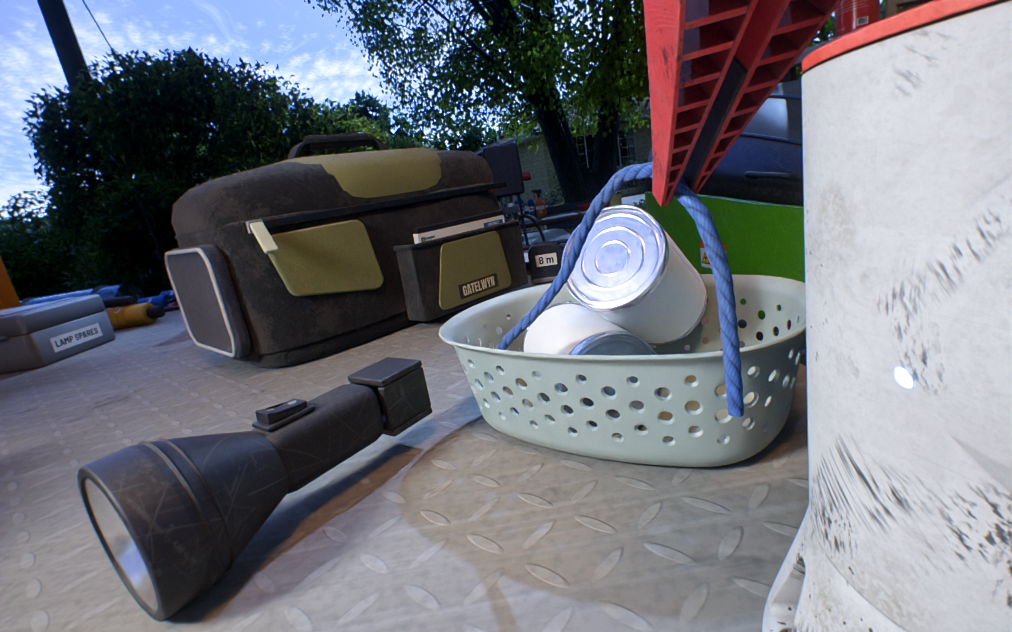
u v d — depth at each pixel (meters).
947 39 0.088
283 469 0.311
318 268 0.677
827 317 0.130
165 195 5.107
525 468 0.356
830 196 0.121
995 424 0.090
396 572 0.276
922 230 0.099
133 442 0.527
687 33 0.153
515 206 2.289
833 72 0.112
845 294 0.121
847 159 0.112
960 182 0.092
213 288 0.643
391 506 0.338
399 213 0.774
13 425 0.654
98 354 1.029
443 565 0.276
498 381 0.358
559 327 0.400
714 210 1.478
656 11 0.147
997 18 0.082
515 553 0.275
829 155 0.119
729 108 0.180
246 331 0.657
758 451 0.313
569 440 0.342
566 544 0.276
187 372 0.770
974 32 0.085
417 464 0.386
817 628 0.151
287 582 0.283
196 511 0.255
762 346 0.266
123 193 4.884
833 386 0.132
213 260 0.625
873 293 0.112
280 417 0.326
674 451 0.309
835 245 0.122
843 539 0.139
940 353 0.097
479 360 0.362
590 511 0.299
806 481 0.293
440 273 0.780
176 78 5.353
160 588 0.241
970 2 0.084
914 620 0.121
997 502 0.100
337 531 0.321
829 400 0.135
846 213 0.116
